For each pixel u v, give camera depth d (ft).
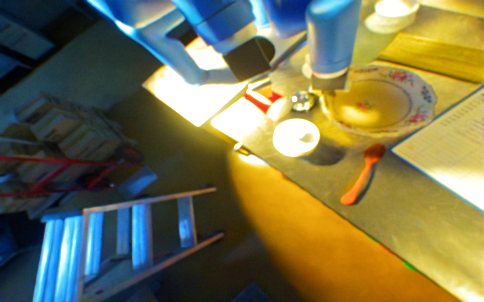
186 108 2.134
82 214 2.177
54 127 4.202
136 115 5.852
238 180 4.392
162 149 5.187
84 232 2.145
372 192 1.247
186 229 3.353
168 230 4.366
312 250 3.589
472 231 1.069
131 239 4.497
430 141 1.257
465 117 1.259
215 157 4.733
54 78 7.591
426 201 1.165
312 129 1.295
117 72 6.797
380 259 3.313
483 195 1.100
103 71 7.007
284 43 2.131
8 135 4.677
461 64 1.379
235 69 0.750
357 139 1.385
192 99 2.159
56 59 8.052
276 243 3.768
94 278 2.551
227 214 4.183
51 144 5.054
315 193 1.325
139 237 2.705
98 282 4.323
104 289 2.127
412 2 1.457
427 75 1.428
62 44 8.368
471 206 1.108
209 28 0.615
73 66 7.574
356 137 1.391
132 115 5.891
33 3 7.862
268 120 1.605
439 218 1.122
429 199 1.165
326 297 3.304
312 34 0.867
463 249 1.052
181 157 4.960
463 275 1.017
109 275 4.321
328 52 0.919
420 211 1.155
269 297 3.492
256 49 0.686
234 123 1.671
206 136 5.006
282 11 0.912
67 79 7.360
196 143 5.002
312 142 1.262
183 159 4.925
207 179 4.579
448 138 1.239
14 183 4.637
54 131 4.260
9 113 7.471
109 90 6.556
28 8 7.875
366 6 1.780
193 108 2.110
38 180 4.209
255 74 0.776
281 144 1.308
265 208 4.044
